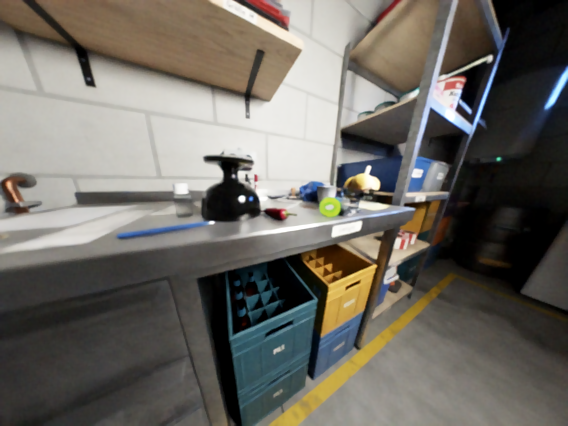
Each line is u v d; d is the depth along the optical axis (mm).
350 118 880
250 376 401
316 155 838
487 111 1267
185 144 546
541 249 1181
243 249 225
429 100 470
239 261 241
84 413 198
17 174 384
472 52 676
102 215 314
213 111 559
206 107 545
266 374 435
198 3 280
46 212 329
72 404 198
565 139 1132
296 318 424
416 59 729
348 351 715
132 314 176
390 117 644
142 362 228
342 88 772
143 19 308
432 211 1078
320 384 610
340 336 613
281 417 518
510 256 1245
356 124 736
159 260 175
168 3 280
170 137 520
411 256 825
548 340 782
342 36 712
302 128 750
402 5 506
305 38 637
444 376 635
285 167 767
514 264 1262
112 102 434
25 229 217
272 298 676
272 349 413
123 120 455
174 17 305
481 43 631
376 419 515
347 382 617
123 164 483
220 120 576
